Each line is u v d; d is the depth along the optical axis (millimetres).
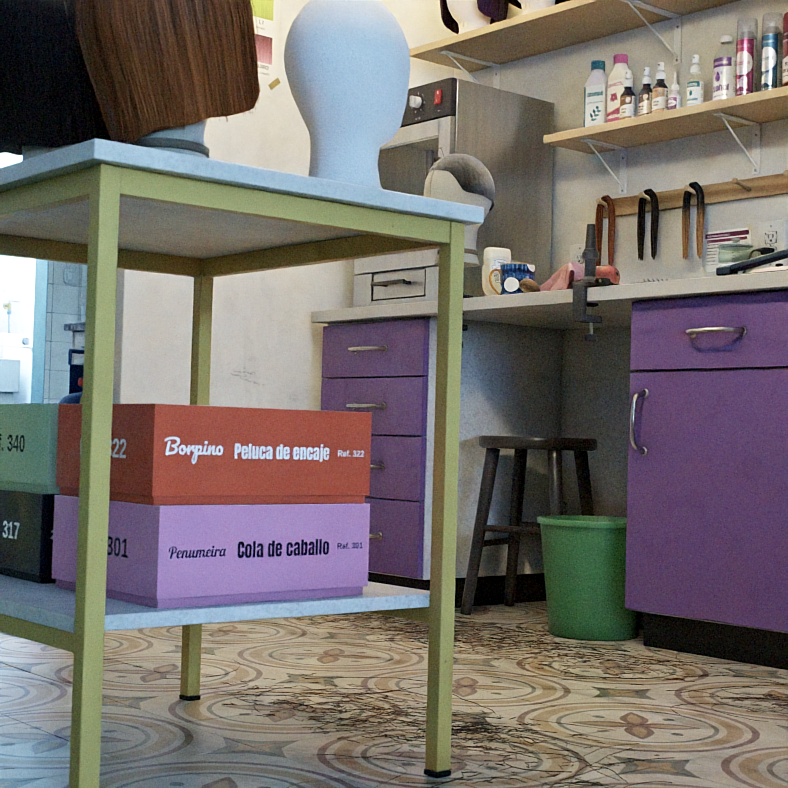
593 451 3844
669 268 3717
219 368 3840
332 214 1725
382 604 1804
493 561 3769
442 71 4381
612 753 2006
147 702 2285
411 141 3844
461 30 4129
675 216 3709
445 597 1839
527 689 2505
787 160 3447
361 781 1801
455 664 2762
